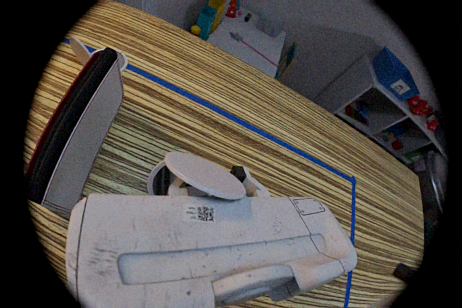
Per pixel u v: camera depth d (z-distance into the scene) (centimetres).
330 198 36.5
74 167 18.0
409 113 108.1
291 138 38.6
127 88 28.9
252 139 34.6
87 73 17.6
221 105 34.8
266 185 32.0
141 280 8.2
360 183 42.0
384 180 46.7
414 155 140.6
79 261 7.4
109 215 9.6
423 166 105.3
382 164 49.1
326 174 38.6
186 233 10.6
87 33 29.7
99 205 9.8
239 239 11.6
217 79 37.0
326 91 149.3
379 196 43.3
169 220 10.8
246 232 12.2
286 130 38.9
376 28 101.6
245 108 36.8
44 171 13.3
